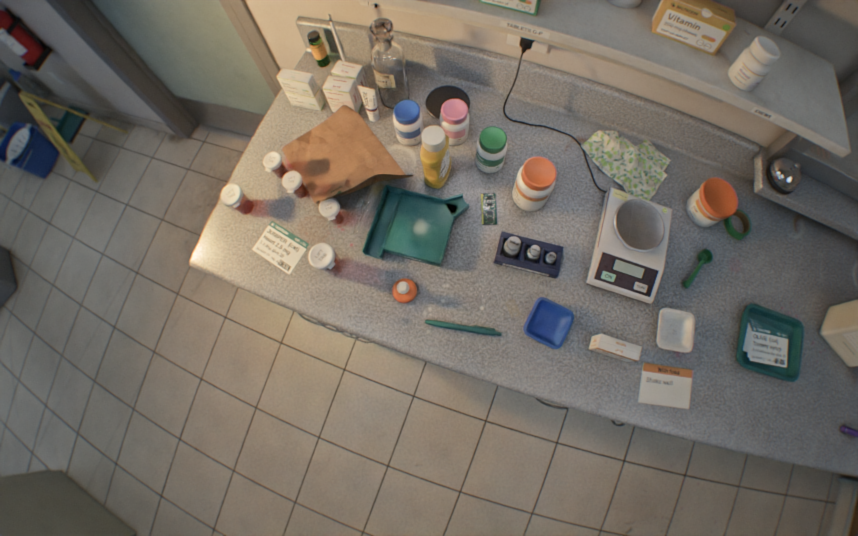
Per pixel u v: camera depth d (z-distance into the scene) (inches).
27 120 80.75
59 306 68.41
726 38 18.74
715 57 18.28
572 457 56.59
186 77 60.97
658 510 52.63
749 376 26.34
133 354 64.74
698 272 29.22
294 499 56.47
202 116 75.02
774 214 30.31
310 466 58.11
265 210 32.78
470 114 34.58
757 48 15.30
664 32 18.49
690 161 32.27
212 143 77.72
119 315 67.29
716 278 28.96
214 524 55.16
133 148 79.19
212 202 73.33
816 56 18.37
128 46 55.09
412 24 31.92
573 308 29.03
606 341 26.17
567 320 28.20
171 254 70.48
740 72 16.84
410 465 57.67
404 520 54.98
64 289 69.55
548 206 31.58
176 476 57.76
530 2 18.64
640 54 18.38
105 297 68.50
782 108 17.16
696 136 30.18
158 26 48.15
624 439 56.80
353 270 30.80
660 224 28.43
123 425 60.62
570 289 29.47
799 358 25.32
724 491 52.32
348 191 29.71
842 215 25.93
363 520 55.18
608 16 19.29
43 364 64.59
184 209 73.28
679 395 26.36
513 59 31.54
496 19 19.61
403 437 59.07
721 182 28.30
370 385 61.79
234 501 56.42
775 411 25.23
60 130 83.32
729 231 29.80
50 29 48.82
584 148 32.69
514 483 55.96
